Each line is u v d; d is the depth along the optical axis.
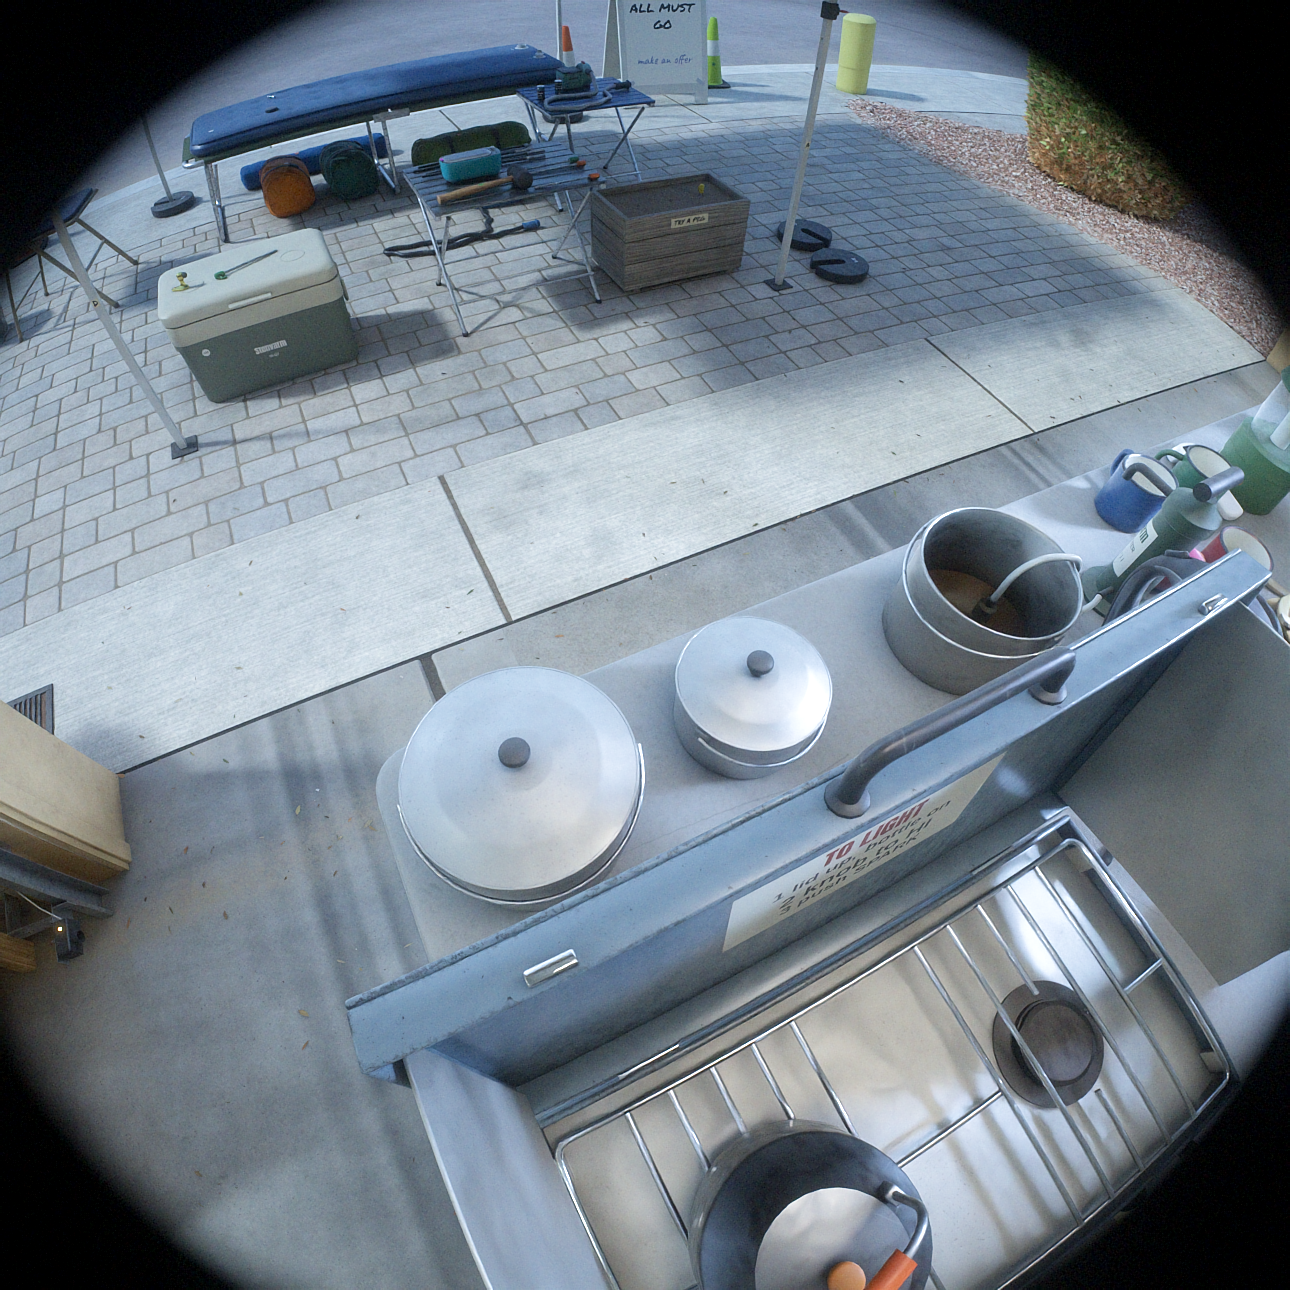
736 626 0.648
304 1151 1.048
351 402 2.093
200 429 2.027
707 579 1.735
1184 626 0.313
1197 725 0.410
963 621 0.628
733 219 2.366
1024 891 0.553
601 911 0.240
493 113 3.625
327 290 1.958
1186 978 0.559
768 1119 0.462
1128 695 0.464
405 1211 1.009
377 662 1.578
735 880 0.245
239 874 1.304
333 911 1.275
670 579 1.732
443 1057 0.303
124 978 1.180
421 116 3.620
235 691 1.527
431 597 1.683
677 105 3.748
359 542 1.776
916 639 0.696
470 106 3.711
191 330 1.847
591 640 1.626
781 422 2.077
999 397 2.203
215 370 1.992
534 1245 0.256
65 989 1.155
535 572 1.734
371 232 2.747
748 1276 0.328
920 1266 0.336
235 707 1.505
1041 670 0.258
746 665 0.611
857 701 0.713
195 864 1.309
